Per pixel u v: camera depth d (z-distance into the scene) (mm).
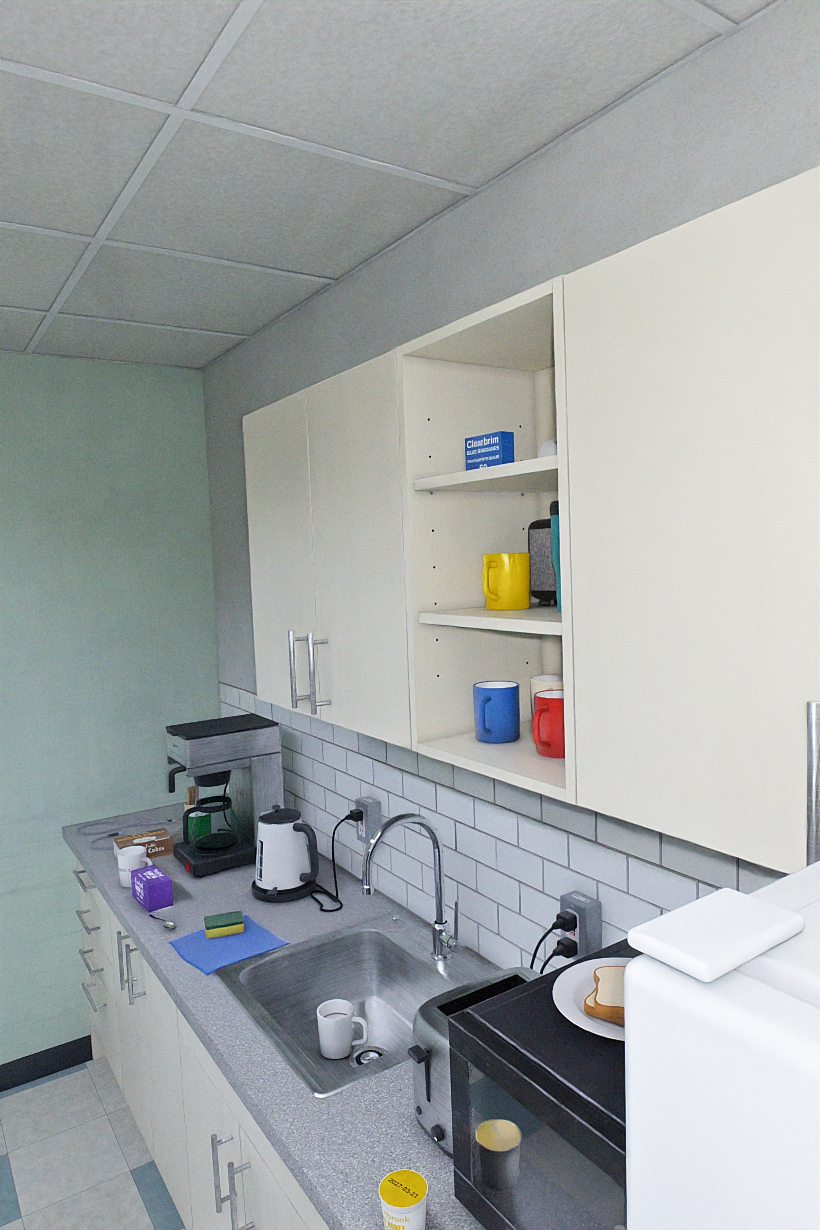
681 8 1084
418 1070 1264
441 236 1760
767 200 778
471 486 1313
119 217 1684
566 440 1032
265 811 2279
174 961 1853
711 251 835
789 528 786
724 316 828
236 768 2390
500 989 1362
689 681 898
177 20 1076
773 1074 395
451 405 1395
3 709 2730
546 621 1106
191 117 1312
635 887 1415
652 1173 467
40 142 1375
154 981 2044
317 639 1677
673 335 883
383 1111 1322
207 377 3039
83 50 1130
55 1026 2858
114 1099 2704
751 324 803
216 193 1603
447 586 1404
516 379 1477
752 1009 420
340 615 1580
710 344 844
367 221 1771
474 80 1248
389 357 1367
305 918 2054
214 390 2986
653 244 896
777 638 805
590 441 997
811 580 770
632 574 956
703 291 847
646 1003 462
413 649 1369
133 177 1511
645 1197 473
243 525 2838
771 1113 397
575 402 1014
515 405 1477
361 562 1496
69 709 2852
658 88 1259
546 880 1612
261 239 1847
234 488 2886
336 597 1589
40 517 2775
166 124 1331
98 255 1898
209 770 2343
